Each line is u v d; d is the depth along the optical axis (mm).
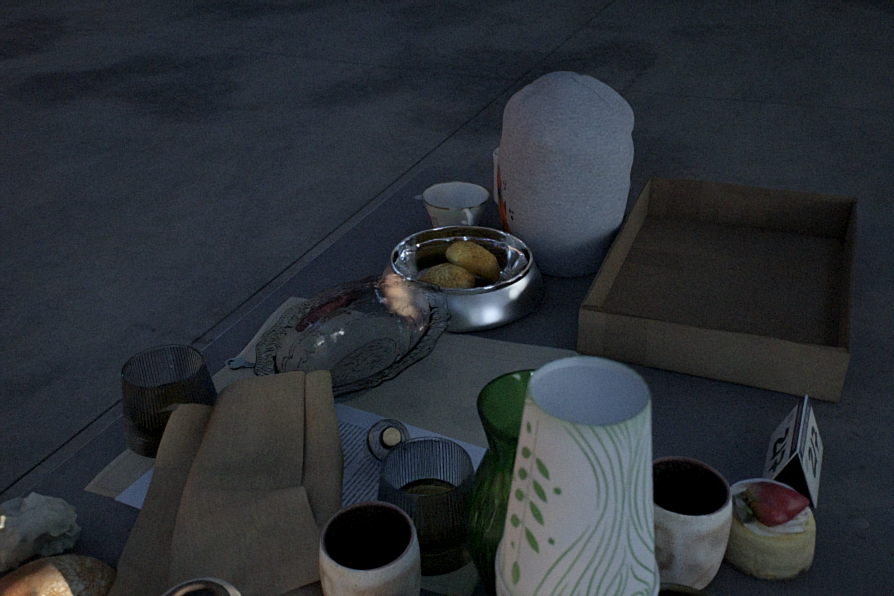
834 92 4180
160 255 2924
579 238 1162
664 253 1238
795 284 1156
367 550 719
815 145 3630
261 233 3055
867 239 1268
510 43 5119
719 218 1312
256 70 4735
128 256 2921
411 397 968
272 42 5216
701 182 1298
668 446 892
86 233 3072
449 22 5569
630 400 402
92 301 2674
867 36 4947
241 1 6121
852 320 1088
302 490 773
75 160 3649
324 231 3061
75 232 3079
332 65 4804
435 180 1492
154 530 802
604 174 1128
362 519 702
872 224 1308
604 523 399
